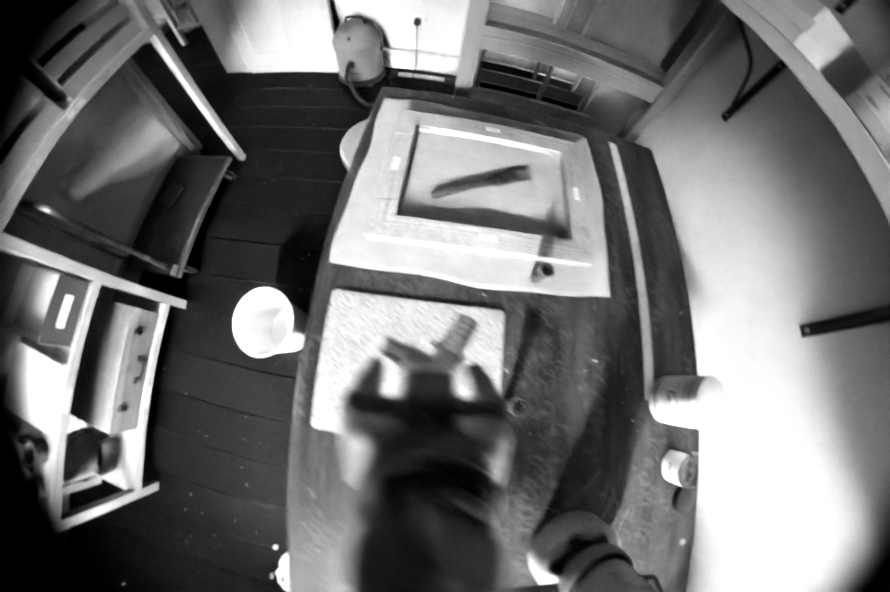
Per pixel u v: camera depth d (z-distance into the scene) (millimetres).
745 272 409
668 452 385
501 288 441
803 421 250
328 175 1405
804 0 137
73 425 509
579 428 387
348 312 379
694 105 533
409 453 80
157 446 742
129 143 786
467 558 54
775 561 198
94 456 473
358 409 115
